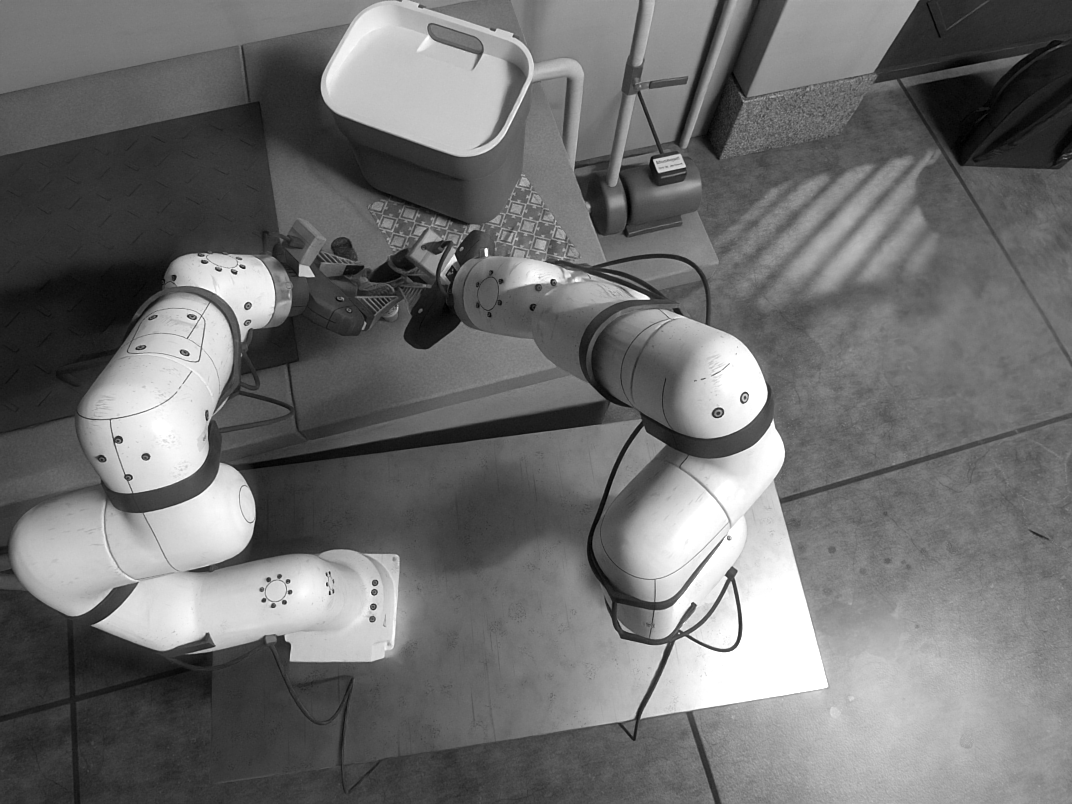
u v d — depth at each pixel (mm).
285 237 619
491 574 884
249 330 632
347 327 687
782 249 1678
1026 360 1577
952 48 1778
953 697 1304
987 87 1894
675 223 1586
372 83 878
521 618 865
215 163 1060
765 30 1419
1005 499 1452
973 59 1823
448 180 911
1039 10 1721
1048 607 1369
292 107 1112
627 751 1263
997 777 1252
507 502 920
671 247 1582
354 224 1028
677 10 1377
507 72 887
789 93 1586
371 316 713
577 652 851
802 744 1271
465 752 1258
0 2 991
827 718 1288
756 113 1624
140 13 1072
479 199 940
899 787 1245
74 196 1034
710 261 1570
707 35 1466
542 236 1024
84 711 1270
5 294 969
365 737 811
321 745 807
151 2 1060
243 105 1104
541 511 916
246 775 793
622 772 1249
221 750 802
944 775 1253
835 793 1240
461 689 832
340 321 683
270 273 627
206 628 595
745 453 438
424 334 665
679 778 1247
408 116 858
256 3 1113
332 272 772
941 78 1902
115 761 1240
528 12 1283
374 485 925
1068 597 1377
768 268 1657
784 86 1570
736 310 1612
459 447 947
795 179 1759
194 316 493
